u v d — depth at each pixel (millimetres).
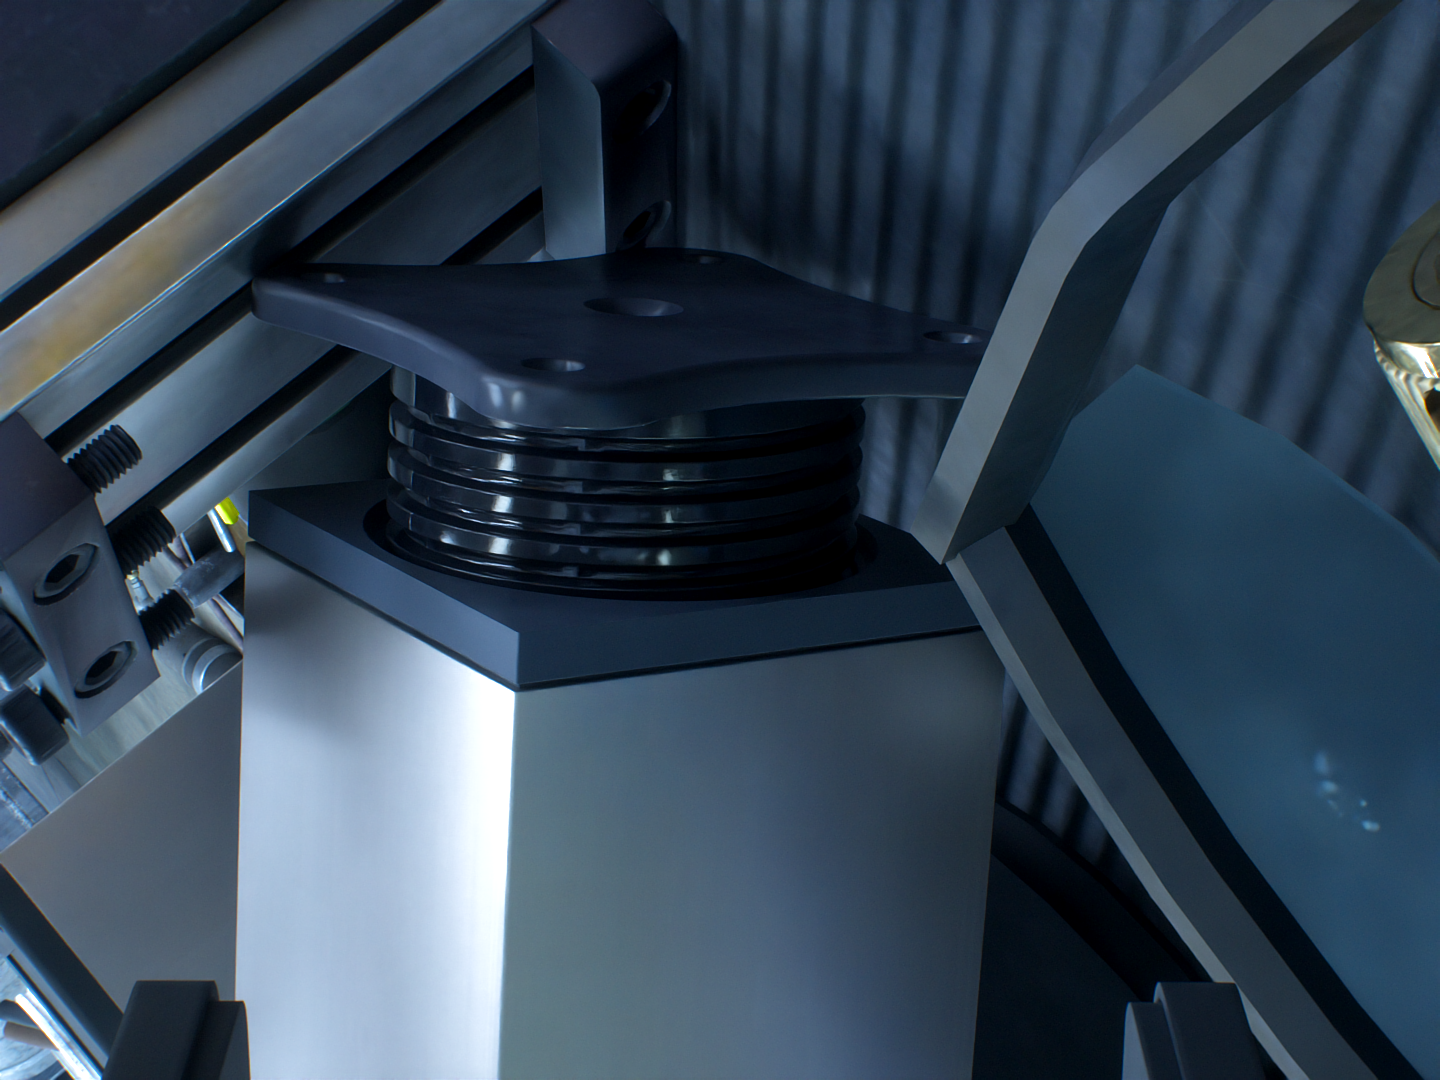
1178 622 289
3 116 345
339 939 346
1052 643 283
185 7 351
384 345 328
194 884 514
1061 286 229
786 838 332
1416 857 290
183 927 512
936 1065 351
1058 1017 395
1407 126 255
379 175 355
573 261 367
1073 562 287
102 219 344
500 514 327
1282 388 299
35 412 338
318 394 383
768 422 324
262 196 345
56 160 345
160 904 512
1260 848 288
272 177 346
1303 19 190
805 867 334
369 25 355
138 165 346
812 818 333
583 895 319
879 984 343
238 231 343
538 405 302
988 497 271
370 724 335
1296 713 290
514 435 324
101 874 511
